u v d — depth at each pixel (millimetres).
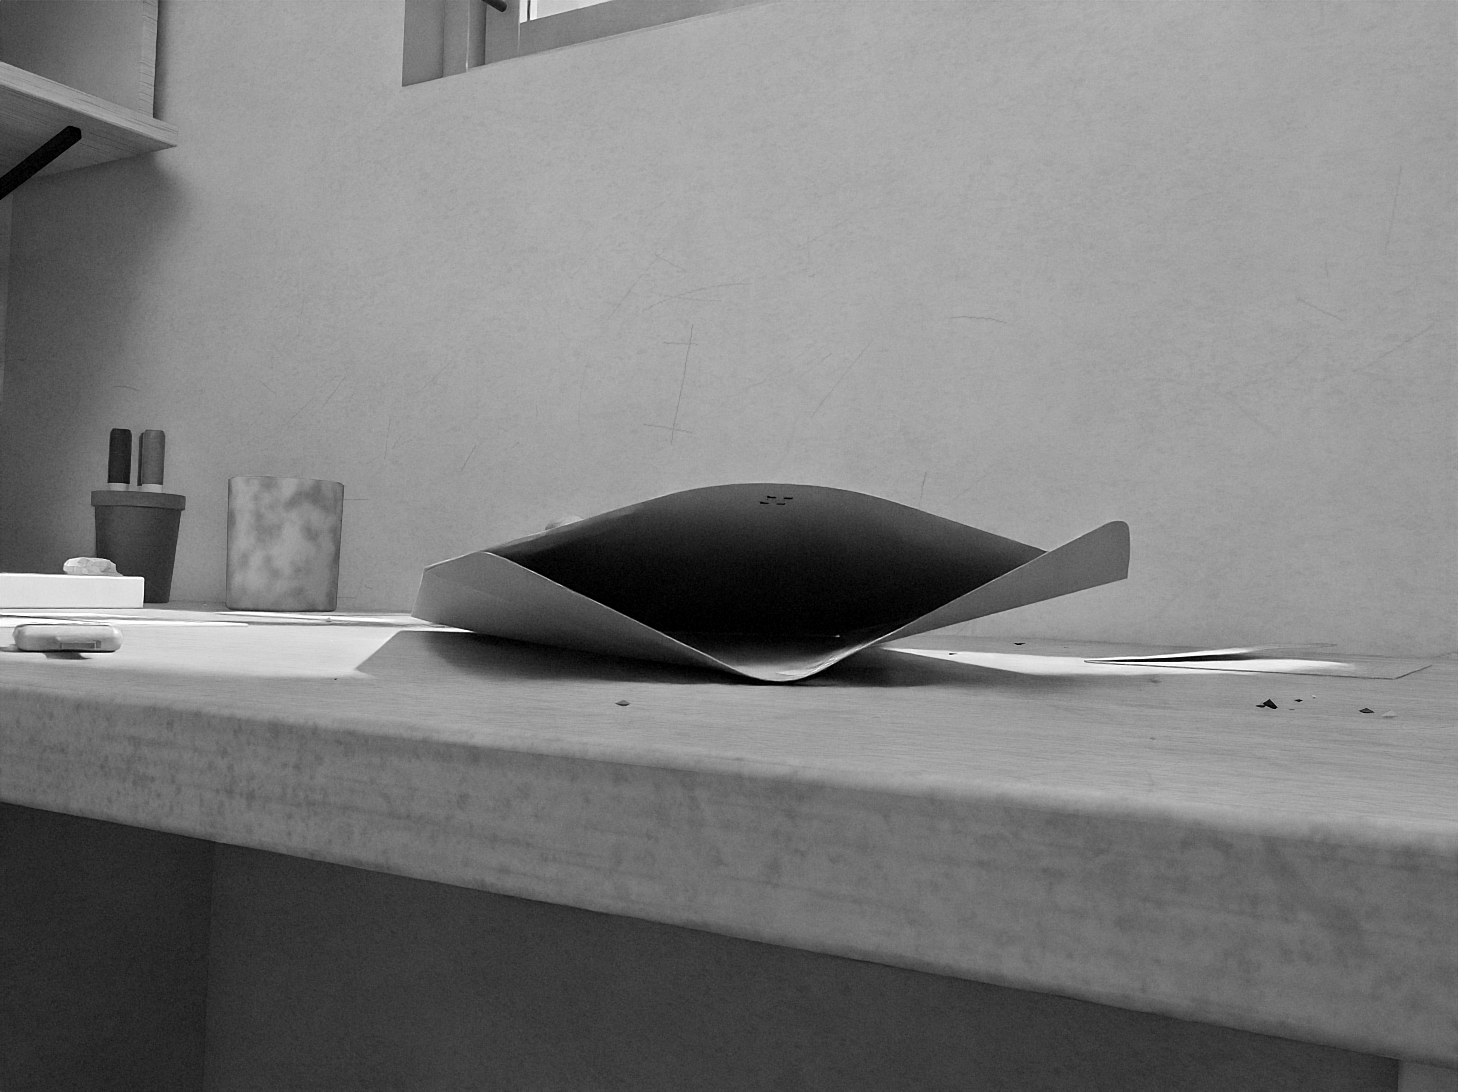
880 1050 816
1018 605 408
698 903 201
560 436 1048
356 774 238
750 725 245
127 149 1287
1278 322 782
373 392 1155
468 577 361
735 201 976
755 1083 859
